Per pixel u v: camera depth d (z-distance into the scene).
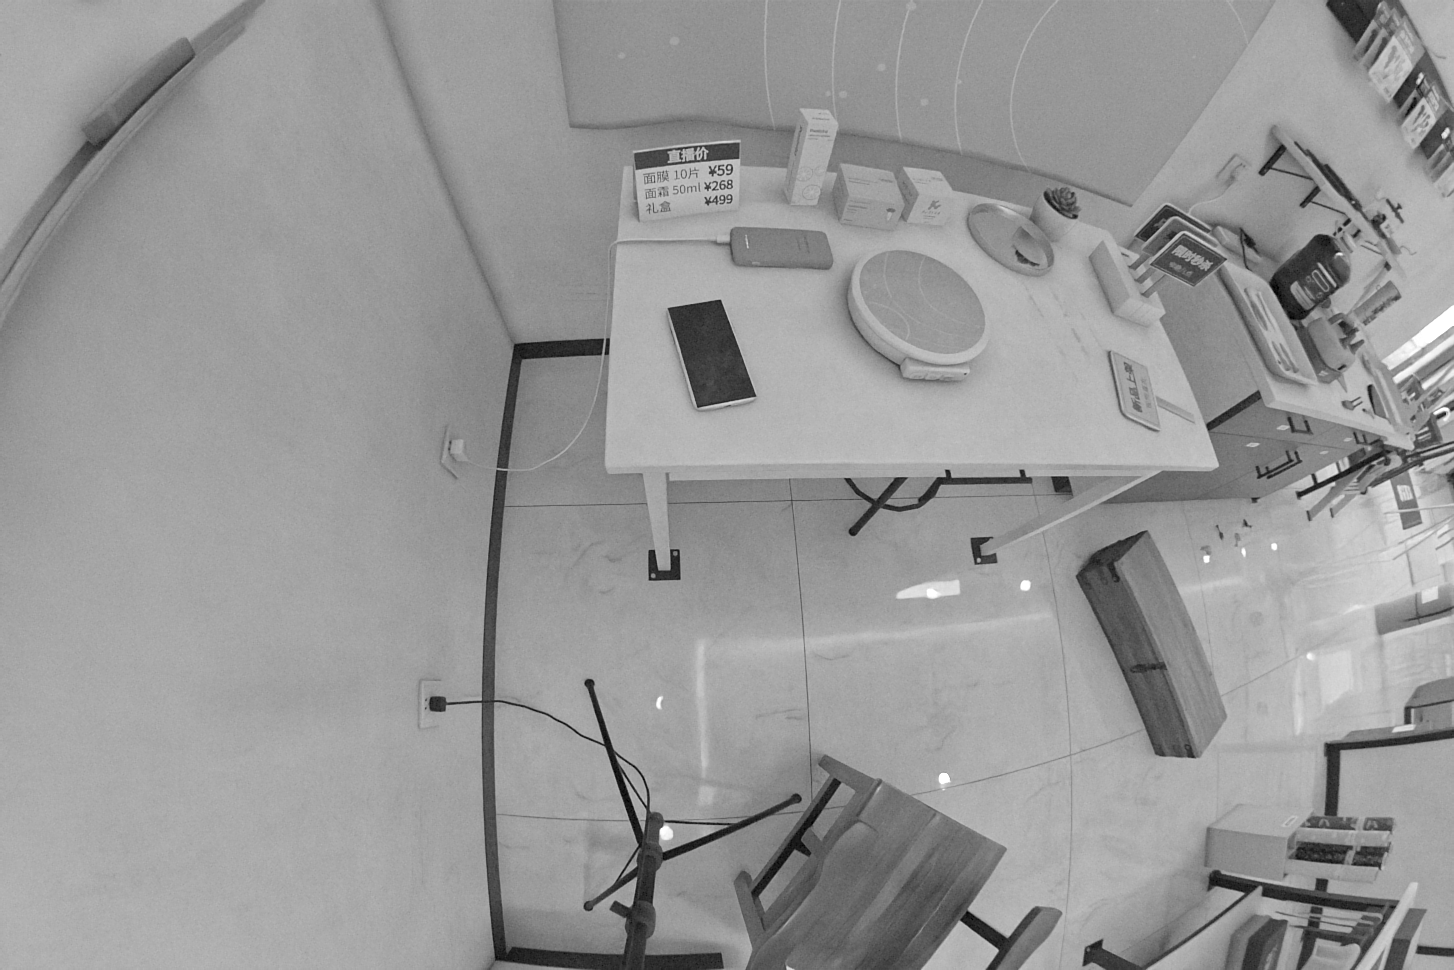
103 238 0.194
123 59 0.134
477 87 0.653
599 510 1.305
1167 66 0.416
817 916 0.566
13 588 0.140
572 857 1.008
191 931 0.206
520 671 1.160
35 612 0.158
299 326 0.485
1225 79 0.407
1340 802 0.777
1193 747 0.908
